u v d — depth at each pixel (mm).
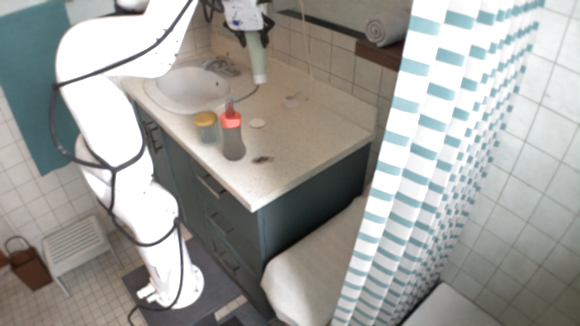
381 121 1147
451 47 406
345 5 1054
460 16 378
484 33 416
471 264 1075
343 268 1028
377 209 530
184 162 1355
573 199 717
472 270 1081
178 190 1626
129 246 1847
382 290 738
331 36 1152
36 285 1561
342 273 1013
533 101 721
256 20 862
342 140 1144
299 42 1287
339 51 1155
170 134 1231
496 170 879
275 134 1173
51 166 1433
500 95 612
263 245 1090
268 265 1066
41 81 1237
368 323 840
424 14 345
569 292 798
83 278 1668
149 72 436
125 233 625
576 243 743
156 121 1309
